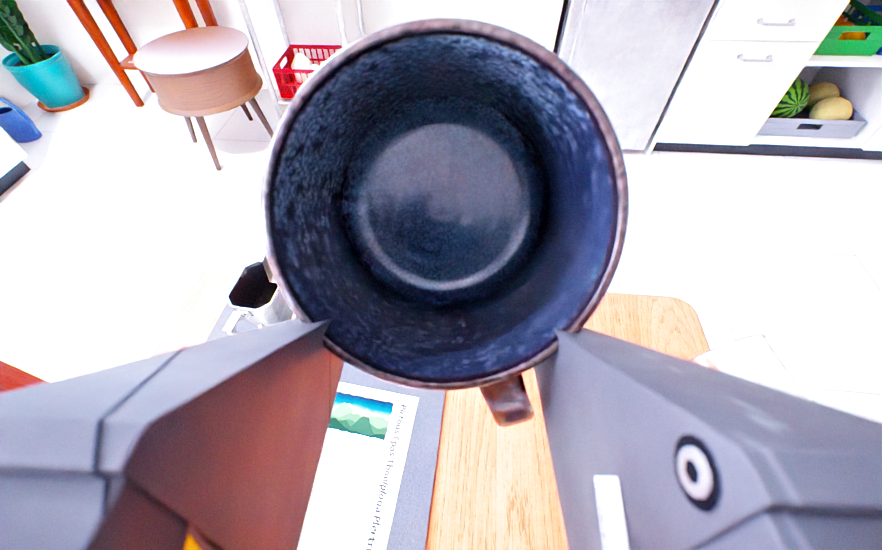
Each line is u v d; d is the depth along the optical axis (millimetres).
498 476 431
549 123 114
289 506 83
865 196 1770
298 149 101
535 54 84
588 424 79
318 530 402
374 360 108
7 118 2130
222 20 2239
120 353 1388
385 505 414
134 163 2082
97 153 2149
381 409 476
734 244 1617
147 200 1894
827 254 1572
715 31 1528
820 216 1702
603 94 1765
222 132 2242
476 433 460
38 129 2261
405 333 133
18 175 2017
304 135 100
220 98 1774
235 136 2213
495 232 168
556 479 99
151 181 1984
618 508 64
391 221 169
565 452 92
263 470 70
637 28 1550
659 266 1558
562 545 391
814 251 1583
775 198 1779
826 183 1831
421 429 461
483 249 170
